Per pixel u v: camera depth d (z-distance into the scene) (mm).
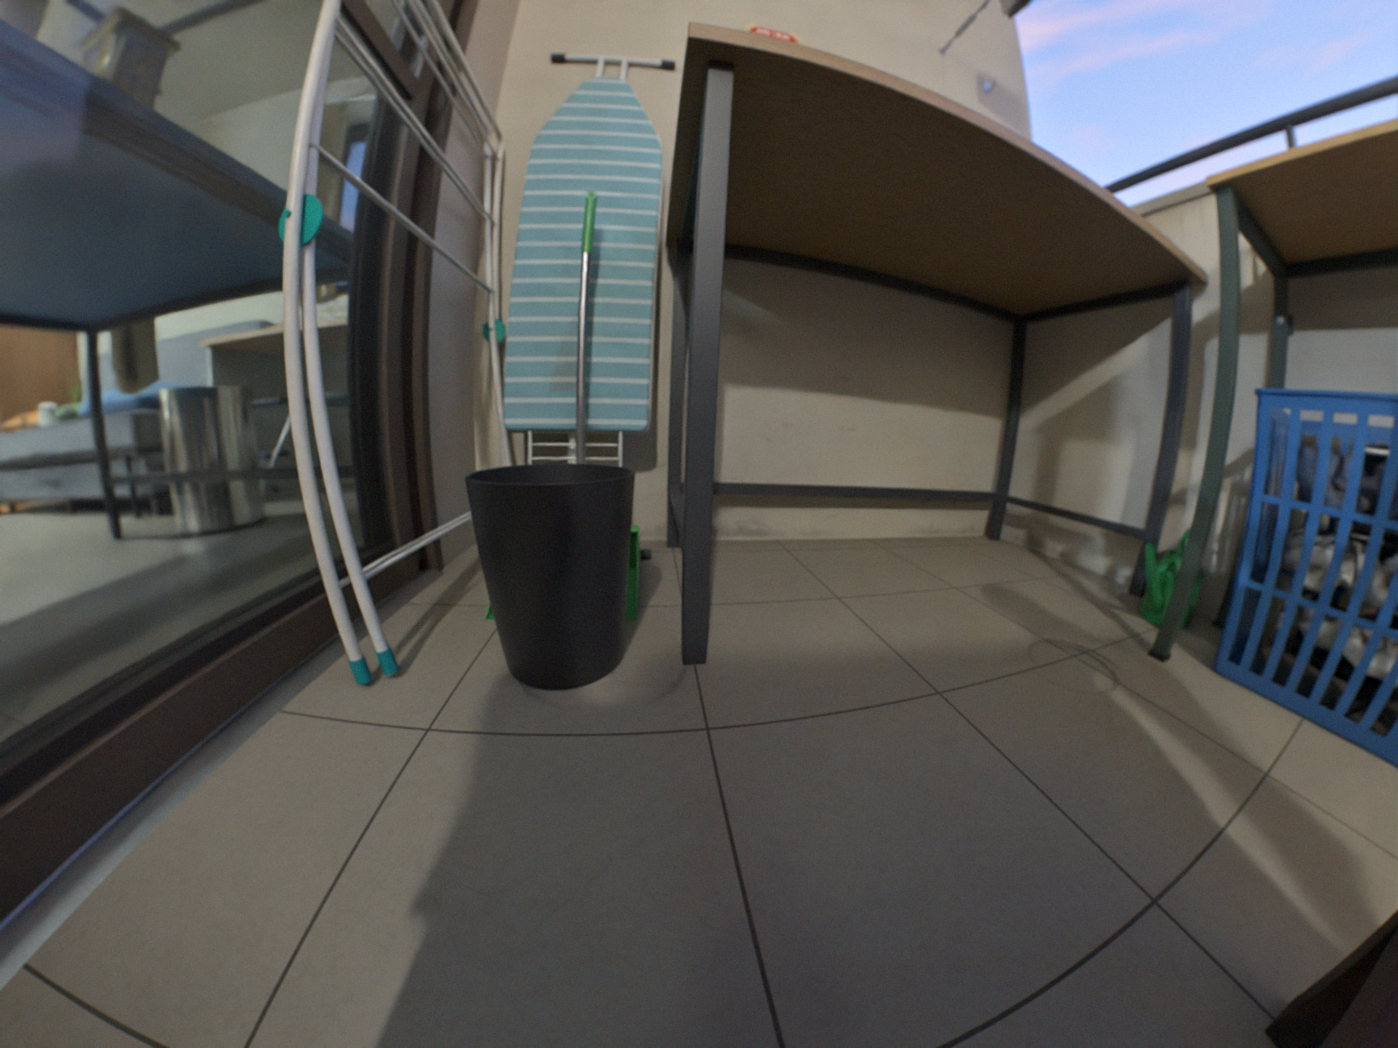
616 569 431
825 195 601
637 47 705
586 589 398
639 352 786
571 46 673
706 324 399
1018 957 145
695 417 420
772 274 931
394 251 494
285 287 246
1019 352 1042
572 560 379
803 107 390
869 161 486
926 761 328
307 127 210
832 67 318
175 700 183
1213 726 291
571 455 819
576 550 378
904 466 1130
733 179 574
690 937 180
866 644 555
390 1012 101
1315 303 317
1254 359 455
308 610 376
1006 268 750
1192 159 473
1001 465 1150
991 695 421
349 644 340
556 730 355
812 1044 119
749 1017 135
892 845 244
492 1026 112
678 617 621
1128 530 734
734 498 1054
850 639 569
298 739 261
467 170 643
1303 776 179
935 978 145
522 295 722
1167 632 440
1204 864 155
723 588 747
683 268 827
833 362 1016
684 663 489
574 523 369
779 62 318
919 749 345
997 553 1043
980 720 379
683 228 714
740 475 1042
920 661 506
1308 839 124
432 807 241
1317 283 304
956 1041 109
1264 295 408
